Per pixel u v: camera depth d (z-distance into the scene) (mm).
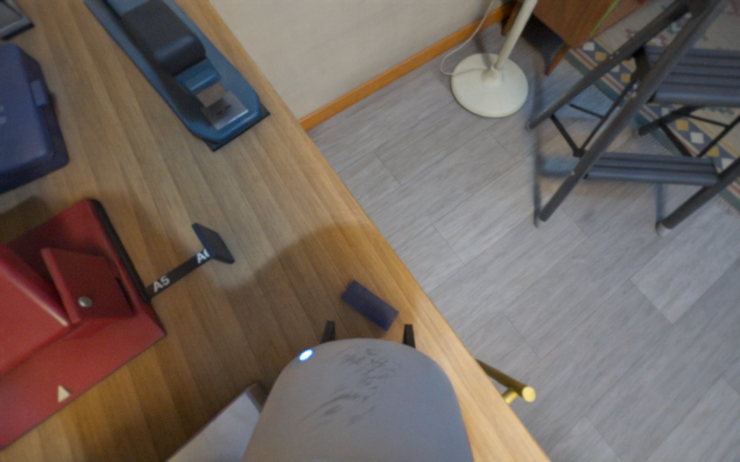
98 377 155
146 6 153
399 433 75
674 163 836
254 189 194
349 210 191
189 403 155
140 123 207
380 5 860
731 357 896
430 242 987
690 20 542
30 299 121
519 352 887
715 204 1052
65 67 221
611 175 820
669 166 831
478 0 1115
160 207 189
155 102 213
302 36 787
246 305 171
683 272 973
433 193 1042
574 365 879
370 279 177
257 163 200
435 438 77
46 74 219
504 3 1236
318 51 858
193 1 244
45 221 173
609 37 1282
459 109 1155
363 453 68
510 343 895
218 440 137
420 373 97
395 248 978
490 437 154
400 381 91
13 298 119
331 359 98
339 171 1061
